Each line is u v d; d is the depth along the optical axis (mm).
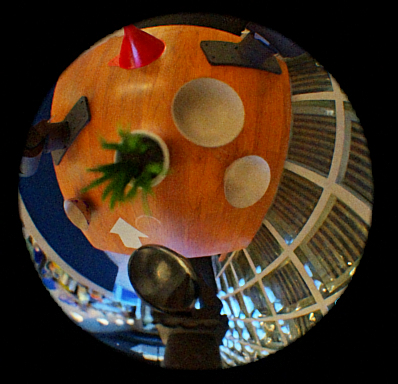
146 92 109
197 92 105
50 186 367
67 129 77
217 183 207
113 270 1338
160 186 193
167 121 141
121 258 1559
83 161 134
